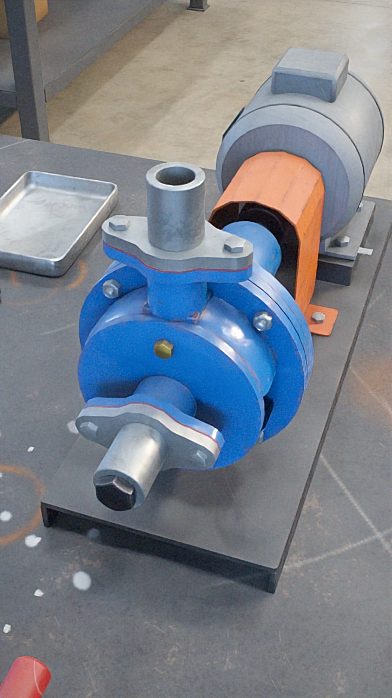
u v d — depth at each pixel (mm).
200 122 3136
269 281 545
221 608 585
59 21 3260
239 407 538
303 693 536
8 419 726
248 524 603
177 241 482
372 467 685
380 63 3589
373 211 897
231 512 611
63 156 1094
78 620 577
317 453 670
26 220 966
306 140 737
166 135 3053
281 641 565
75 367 778
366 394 751
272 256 662
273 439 667
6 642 564
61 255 911
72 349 797
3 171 1064
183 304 509
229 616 580
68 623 575
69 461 649
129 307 534
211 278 492
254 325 537
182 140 3022
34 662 364
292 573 607
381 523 641
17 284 877
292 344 544
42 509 624
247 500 620
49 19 3278
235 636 568
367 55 3659
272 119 740
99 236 947
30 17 2588
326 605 586
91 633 569
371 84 3415
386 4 4192
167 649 560
